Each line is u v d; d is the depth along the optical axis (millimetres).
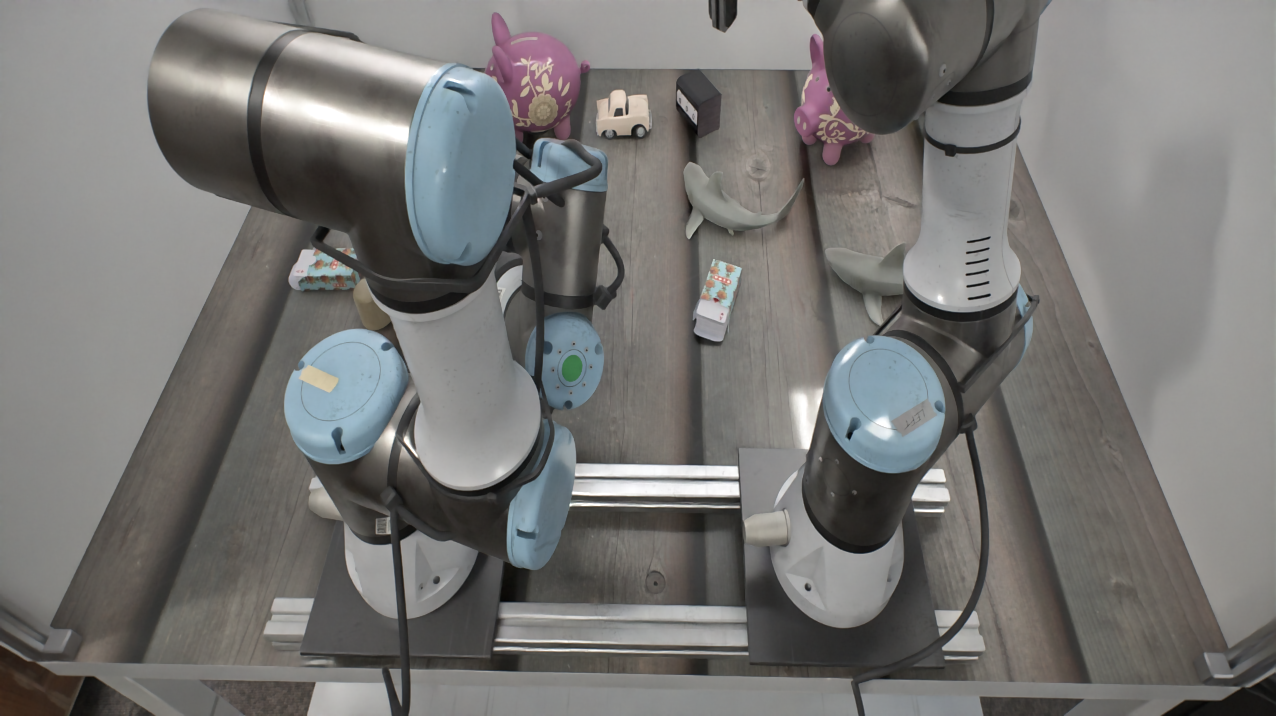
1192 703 1209
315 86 300
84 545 692
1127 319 778
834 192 973
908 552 648
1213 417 655
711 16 729
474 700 1117
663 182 987
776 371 807
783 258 905
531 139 1041
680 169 1002
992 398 785
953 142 468
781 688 645
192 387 800
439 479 442
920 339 529
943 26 366
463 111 293
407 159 289
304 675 647
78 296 682
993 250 503
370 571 585
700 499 692
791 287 878
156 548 695
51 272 652
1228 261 639
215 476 738
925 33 359
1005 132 458
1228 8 641
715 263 869
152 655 639
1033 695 644
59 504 663
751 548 651
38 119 637
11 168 612
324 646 605
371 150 293
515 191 374
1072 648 637
